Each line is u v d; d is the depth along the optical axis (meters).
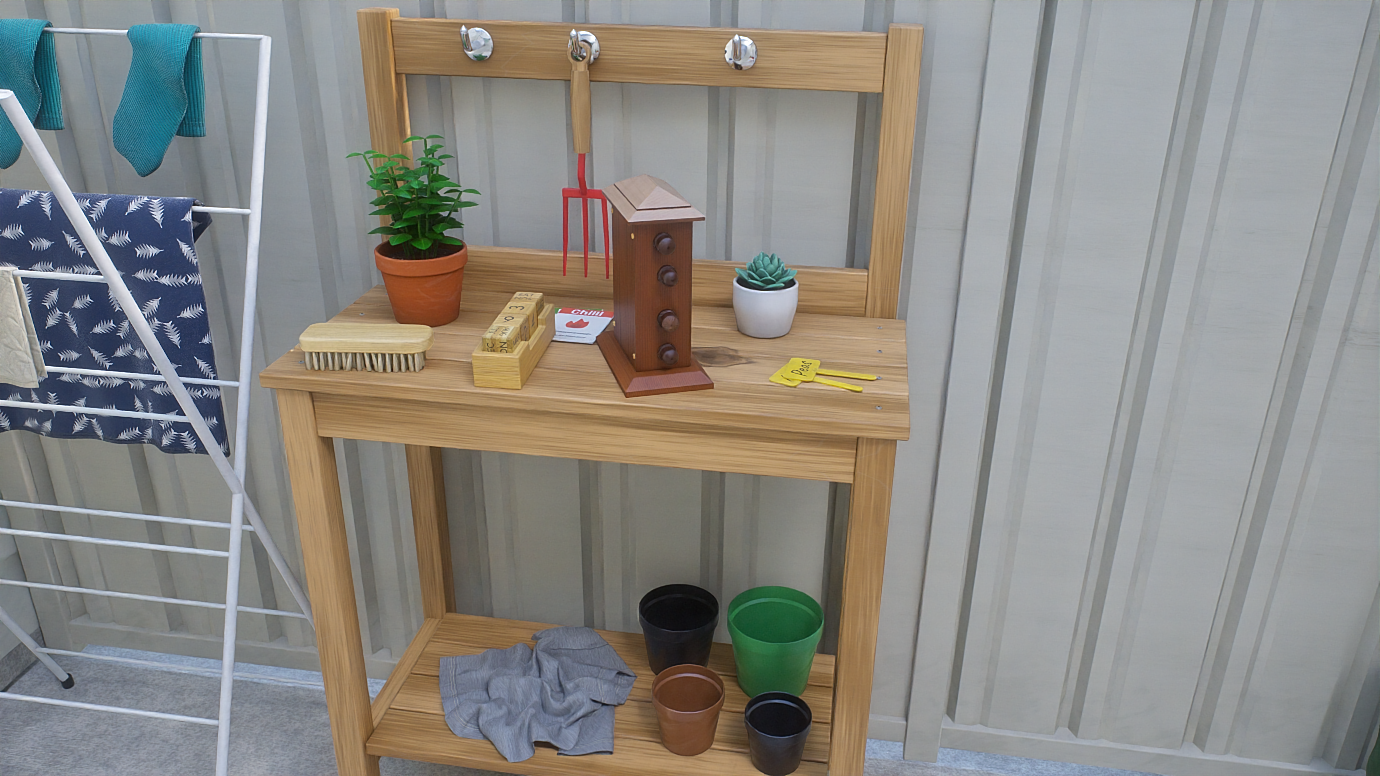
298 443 1.287
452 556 1.795
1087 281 1.441
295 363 1.271
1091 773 1.853
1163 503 1.555
